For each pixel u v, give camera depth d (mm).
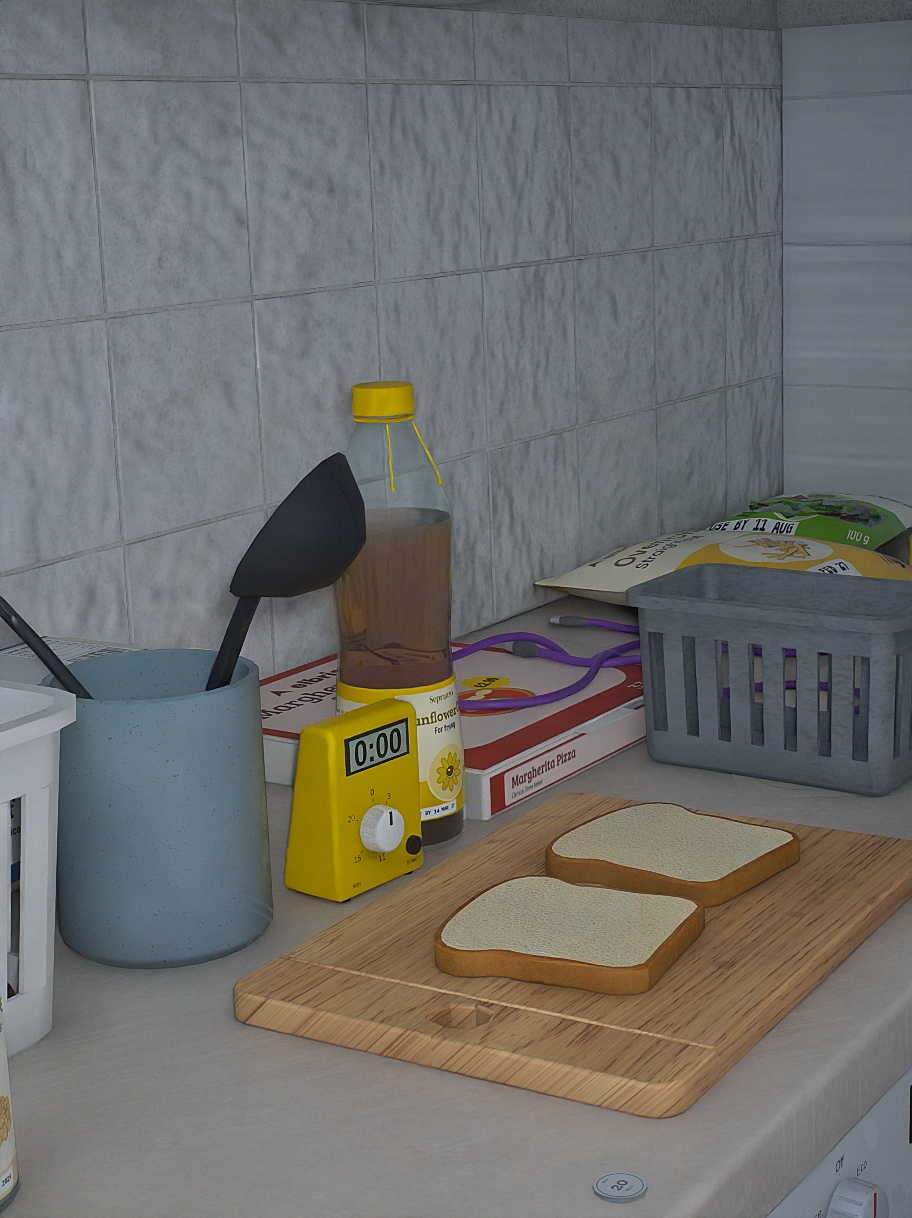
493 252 1699
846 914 1023
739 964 966
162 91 1347
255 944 1057
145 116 1336
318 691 1430
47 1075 913
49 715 903
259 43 1425
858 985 976
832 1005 955
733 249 2070
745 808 1243
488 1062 887
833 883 1067
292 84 1459
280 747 1319
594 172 1824
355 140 1527
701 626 1294
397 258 1585
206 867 1021
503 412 1734
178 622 1408
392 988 954
